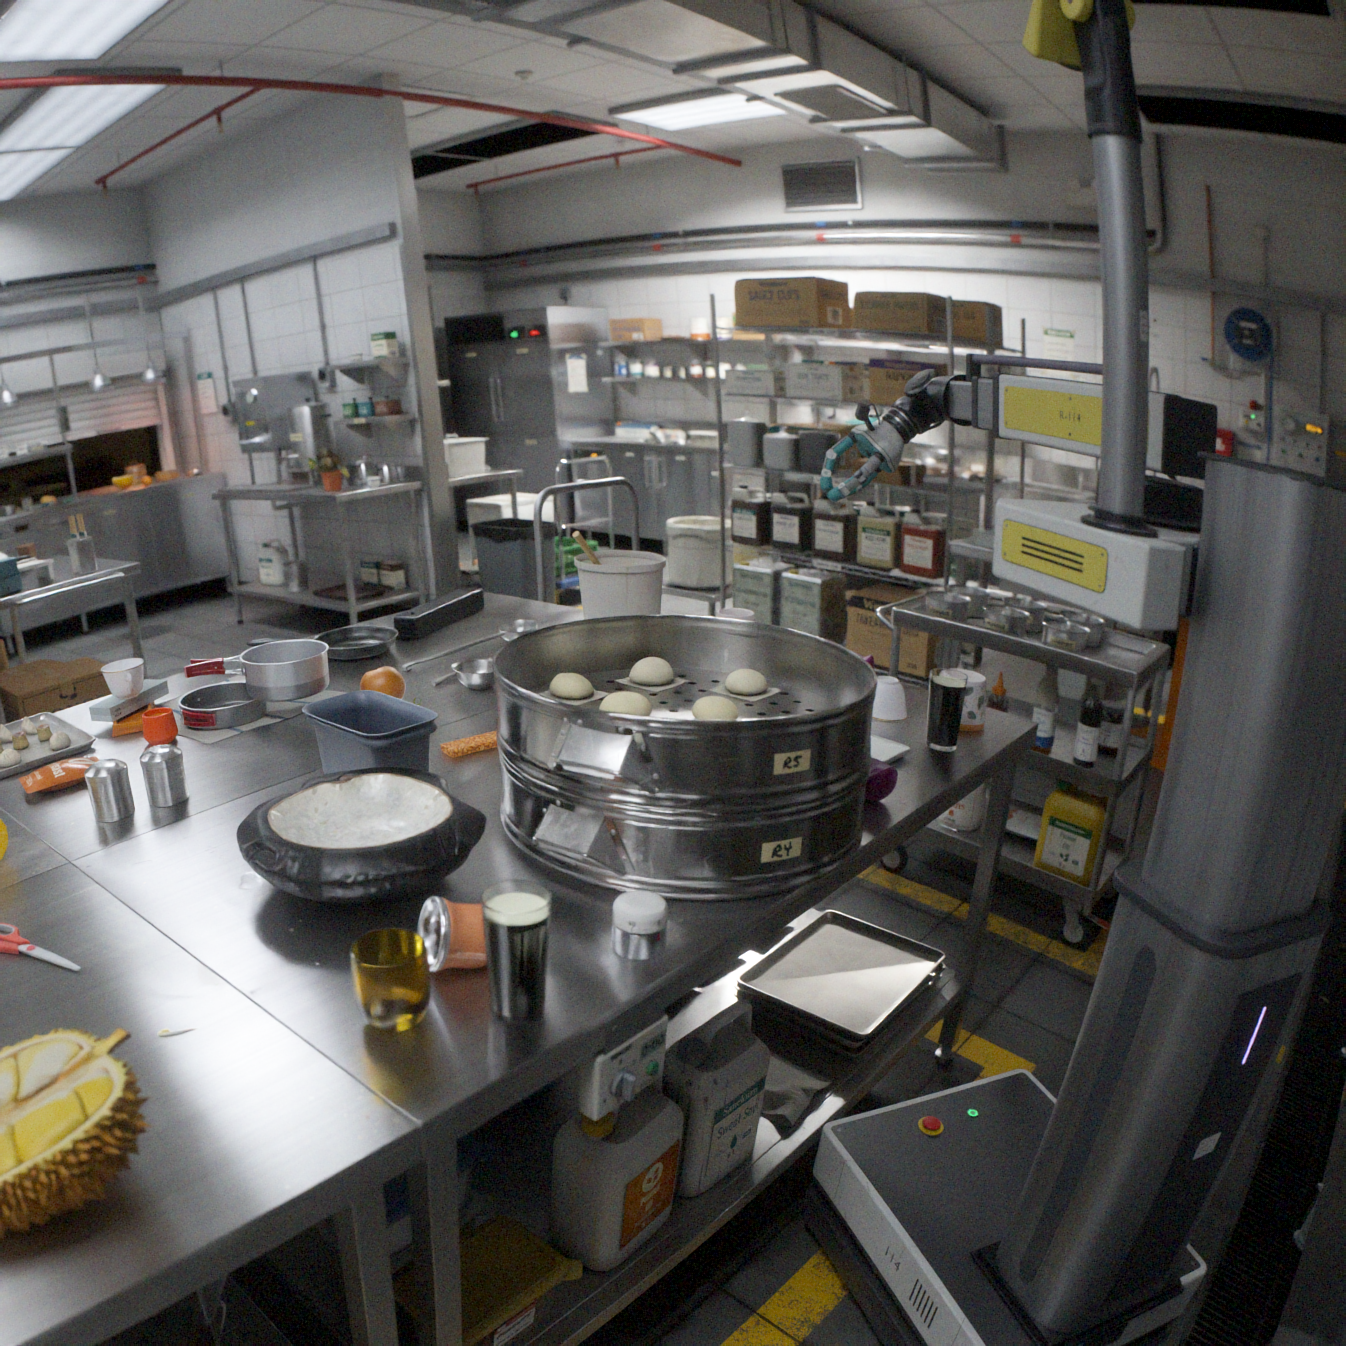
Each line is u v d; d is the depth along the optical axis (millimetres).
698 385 6685
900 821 1331
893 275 5082
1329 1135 1537
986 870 1780
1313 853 768
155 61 3501
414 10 3139
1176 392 3912
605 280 6983
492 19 2851
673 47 2826
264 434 5594
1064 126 3503
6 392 5877
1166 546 719
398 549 5658
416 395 4975
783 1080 1748
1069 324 4276
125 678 2019
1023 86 3080
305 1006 1119
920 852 2853
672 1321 1606
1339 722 687
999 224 4258
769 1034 1877
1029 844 2477
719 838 1143
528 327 7021
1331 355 2968
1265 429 3535
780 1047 1838
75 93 3648
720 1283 1655
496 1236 1419
